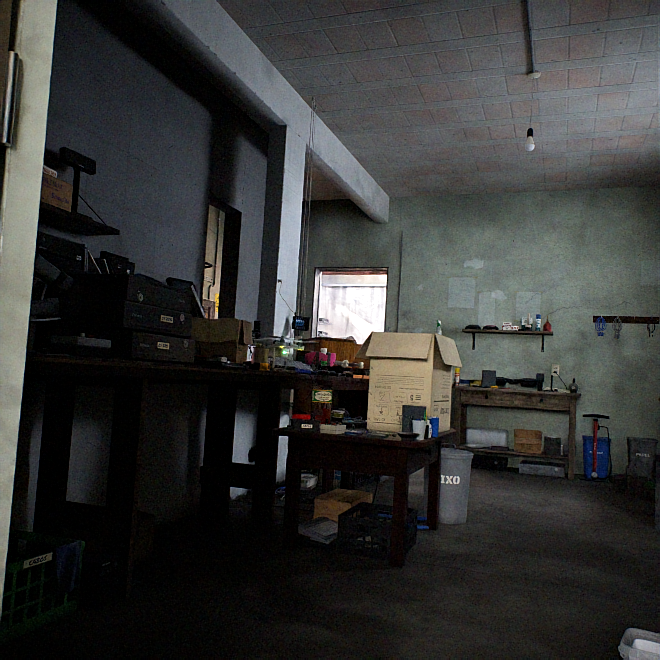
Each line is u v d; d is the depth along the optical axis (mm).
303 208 7777
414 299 7227
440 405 3395
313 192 7411
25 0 650
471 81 4505
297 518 3044
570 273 6702
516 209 6940
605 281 6584
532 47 3985
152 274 4161
